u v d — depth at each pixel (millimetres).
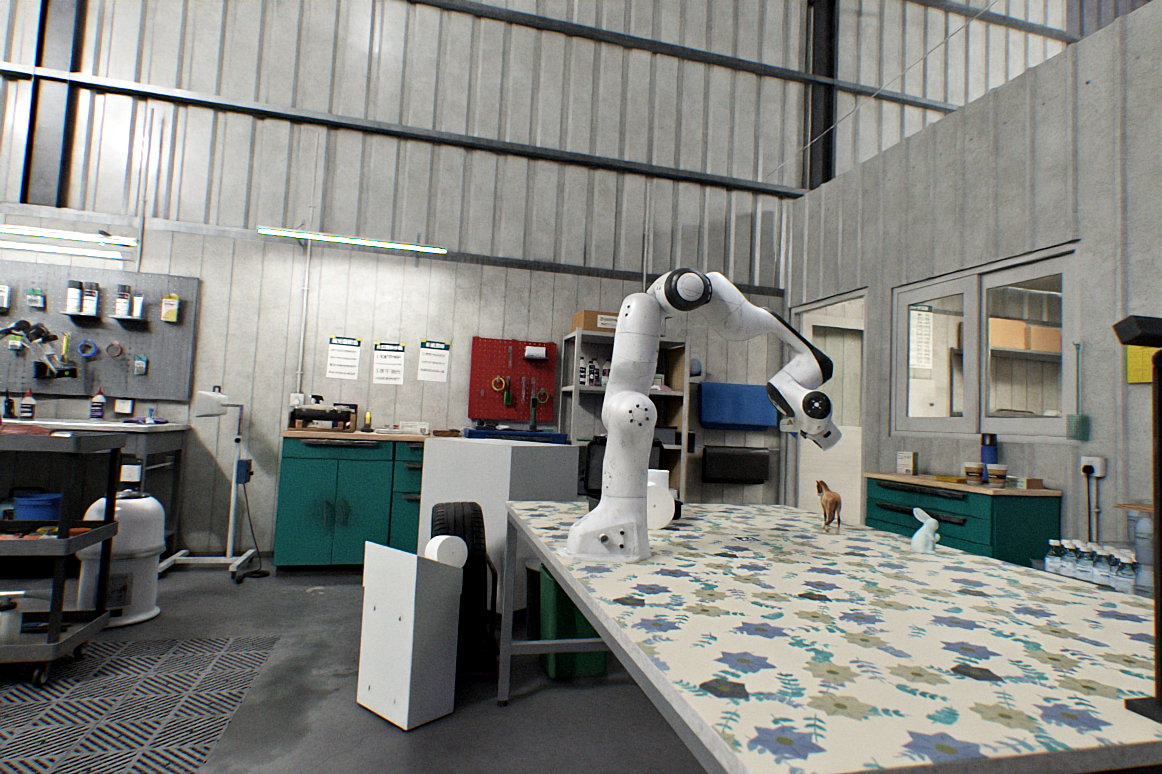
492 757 1977
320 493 3983
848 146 5948
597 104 5346
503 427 4772
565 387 4877
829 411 1568
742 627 1017
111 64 4396
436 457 3555
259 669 2552
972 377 3669
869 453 4428
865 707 741
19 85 4249
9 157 4230
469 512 2710
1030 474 3255
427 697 2173
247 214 4591
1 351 4044
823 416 1566
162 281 4300
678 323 5324
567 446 3507
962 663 901
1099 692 819
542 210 5147
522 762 1956
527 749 2034
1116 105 2950
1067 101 3181
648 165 5327
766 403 5363
